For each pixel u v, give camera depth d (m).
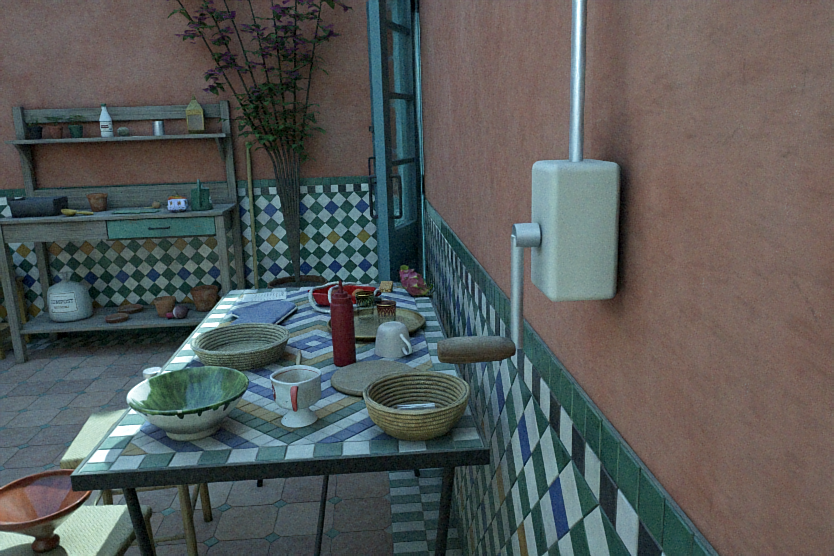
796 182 0.367
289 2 4.029
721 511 0.466
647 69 0.553
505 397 1.215
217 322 1.973
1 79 4.011
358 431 1.235
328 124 4.206
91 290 4.329
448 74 1.878
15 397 3.402
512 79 1.063
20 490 1.460
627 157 0.605
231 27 4.037
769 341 0.399
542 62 0.879
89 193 4.024
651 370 0.574
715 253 0.457
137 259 4.305
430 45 2.346
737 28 0.418
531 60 0.937
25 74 4.014
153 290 4.358
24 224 3.746
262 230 4.320
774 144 0.385
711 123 0.455
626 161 0.608
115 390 3.451
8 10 3.929
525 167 1.003
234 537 2.167
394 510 2.290
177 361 1.647
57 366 3.842
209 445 1.199
